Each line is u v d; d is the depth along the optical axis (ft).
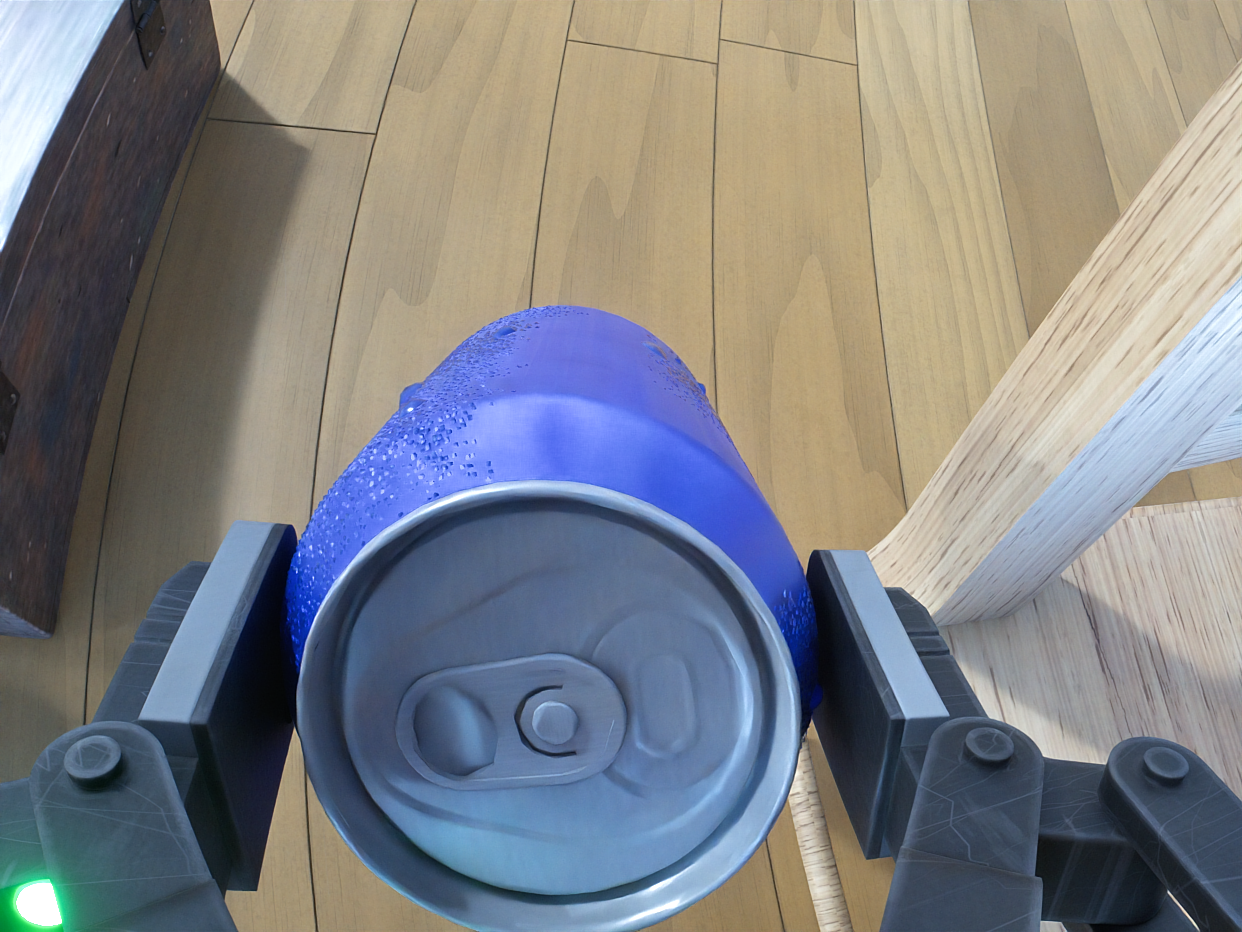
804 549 2.358
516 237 2.194
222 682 0.183
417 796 0.244
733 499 0.322
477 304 2.055
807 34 3.158
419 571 0.239
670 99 2.689
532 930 0.261
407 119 2.094
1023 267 3.281
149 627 0.191
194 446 1.454
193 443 1.454
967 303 3.062
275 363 1.651
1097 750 0.987
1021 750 0.305
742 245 2.640
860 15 3.361
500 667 0.257
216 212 1.648
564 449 0.273
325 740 0.222
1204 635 1.147
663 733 0.297
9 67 0.940
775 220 2.749
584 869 0.282
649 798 0.296
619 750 0.285
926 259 3.041
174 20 1.411
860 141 3.093
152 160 1.447
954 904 0.215
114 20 1.136
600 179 2.427
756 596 0.297
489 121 2.262
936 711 0.314
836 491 2.491
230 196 1.685
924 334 2.904
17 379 0.977
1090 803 0.314
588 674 0.275
